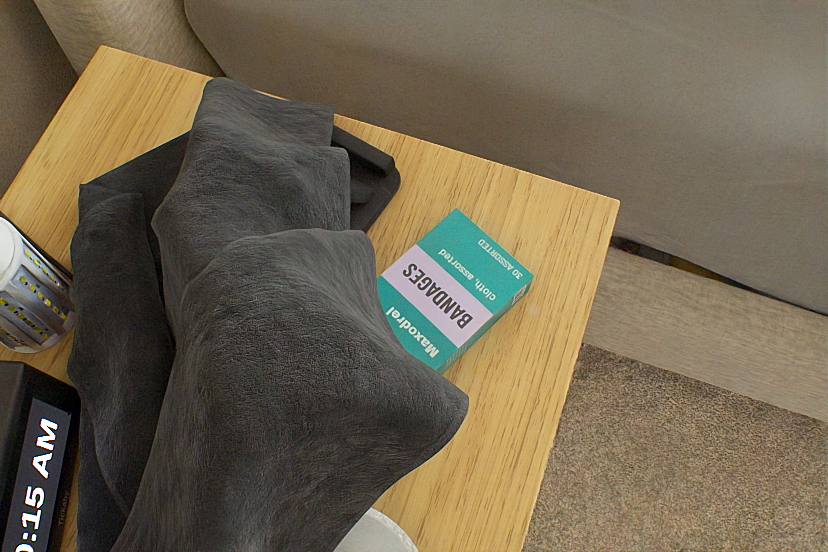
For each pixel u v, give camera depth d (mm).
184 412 351
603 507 997
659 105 697
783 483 1011
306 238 402
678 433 1037
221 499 325
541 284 544
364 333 357
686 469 1018
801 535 984
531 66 712
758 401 1055
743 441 1033
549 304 538
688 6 735
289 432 335
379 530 425
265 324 347
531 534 983
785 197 714
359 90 799
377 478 370
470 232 528
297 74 810
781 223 748
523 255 552
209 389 338
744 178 711
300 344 343
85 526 461
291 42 764
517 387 514
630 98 700
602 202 570
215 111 491
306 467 348
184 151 578
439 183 575
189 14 787
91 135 589
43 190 569
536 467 493
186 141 582
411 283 512
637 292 836
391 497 485
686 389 1061
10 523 422
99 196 552
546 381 516
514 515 481
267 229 424
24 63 790
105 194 554
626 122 707
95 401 482
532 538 981
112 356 479
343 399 339
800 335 819
